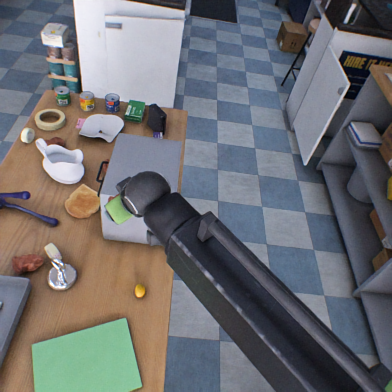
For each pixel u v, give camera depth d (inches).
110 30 87.76
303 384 14.35
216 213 87.33
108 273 39.24
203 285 17.71
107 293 37.67
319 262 81.92
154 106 55.55
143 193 20.44
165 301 38.03
